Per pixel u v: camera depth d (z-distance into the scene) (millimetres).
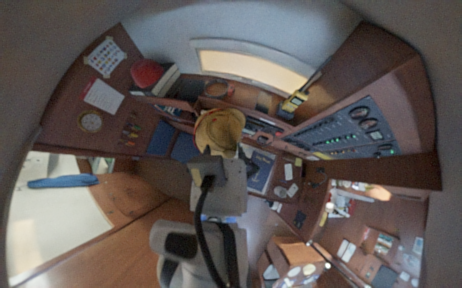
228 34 203
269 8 91
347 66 86
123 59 211
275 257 807
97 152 242
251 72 335
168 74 353
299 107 324
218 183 83
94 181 496
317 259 497
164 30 181
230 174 136
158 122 694
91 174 506
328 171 439
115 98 277
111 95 248
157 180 1422
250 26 160
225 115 282
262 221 1282
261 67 291
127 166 1254
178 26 173
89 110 162
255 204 1351
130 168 1335
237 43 210
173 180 1428
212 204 102
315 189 499
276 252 862
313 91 234
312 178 570
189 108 365
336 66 119
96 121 207
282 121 344
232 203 102
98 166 867
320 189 454
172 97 389
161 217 770
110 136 314
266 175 640
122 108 343
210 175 77
